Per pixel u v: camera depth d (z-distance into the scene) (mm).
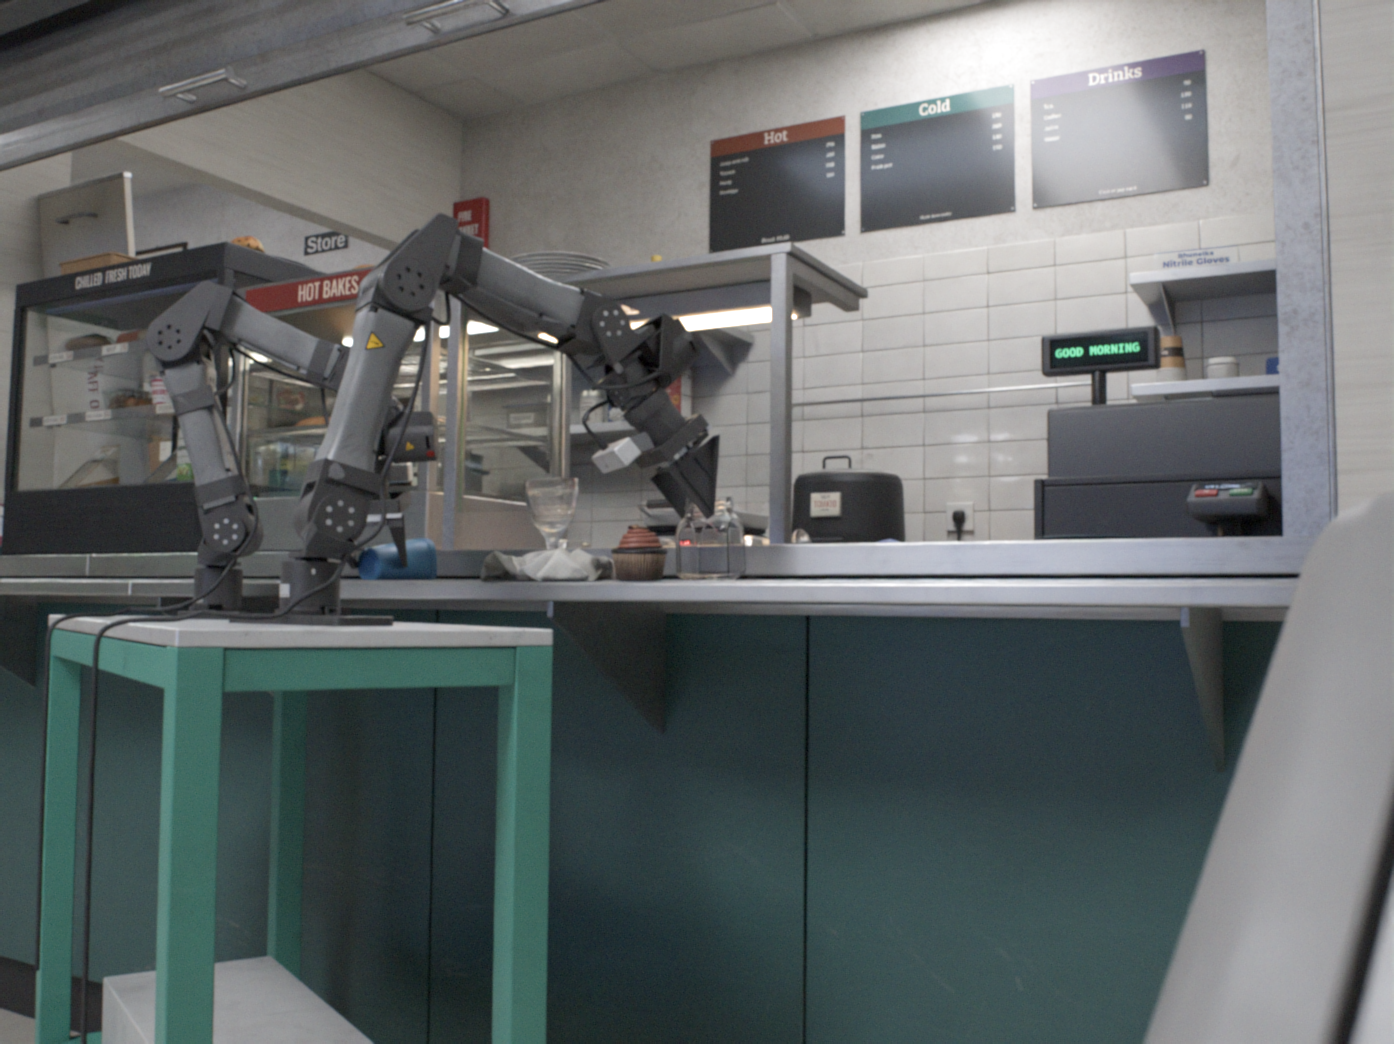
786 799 1595
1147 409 1718
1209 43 3505
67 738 1676
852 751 1556
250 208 5411
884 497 3494
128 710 2234
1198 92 3507
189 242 5596
